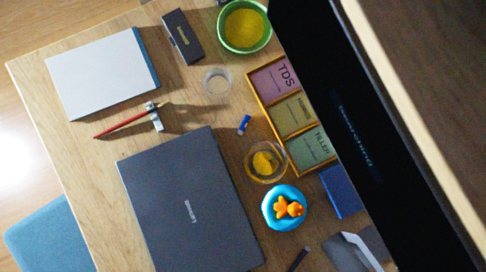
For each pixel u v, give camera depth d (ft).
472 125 1.039
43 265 4.271
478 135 1.036
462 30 1.069
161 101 3.593
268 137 3.556
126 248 3.440
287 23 2.488
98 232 3.456
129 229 3.459
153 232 3.383
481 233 1.028
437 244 1.917
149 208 3.407
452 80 1.053
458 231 1.697
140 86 3.582
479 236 1.043
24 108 6.055
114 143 3.547
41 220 4.325
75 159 3.530
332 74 2.158
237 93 3.603
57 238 4.303
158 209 3.406
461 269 1.816
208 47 3.654
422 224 1.964
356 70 1.862
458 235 1.703
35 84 3.608
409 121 1.091
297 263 3.406
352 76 1.931
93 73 3.595
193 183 3.432
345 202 3.277
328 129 2.656
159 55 3.644
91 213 3.475
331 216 3.474
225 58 3.642
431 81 1.053
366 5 1.077
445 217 1.725
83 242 4.298
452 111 1.043
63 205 4.344
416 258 2.250
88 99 3.567
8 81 6.102
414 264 2.323
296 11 2.254
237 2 3.652
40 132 3.557
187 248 3.368
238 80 3.618
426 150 1.079
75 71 3.596
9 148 5.984
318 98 2.562
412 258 2.307
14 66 3.626
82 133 3.557
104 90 3.577
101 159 3.530
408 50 1.062
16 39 6.178
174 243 3.372
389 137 1.855
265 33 3.650
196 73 3.625
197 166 3.450
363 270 3.417
